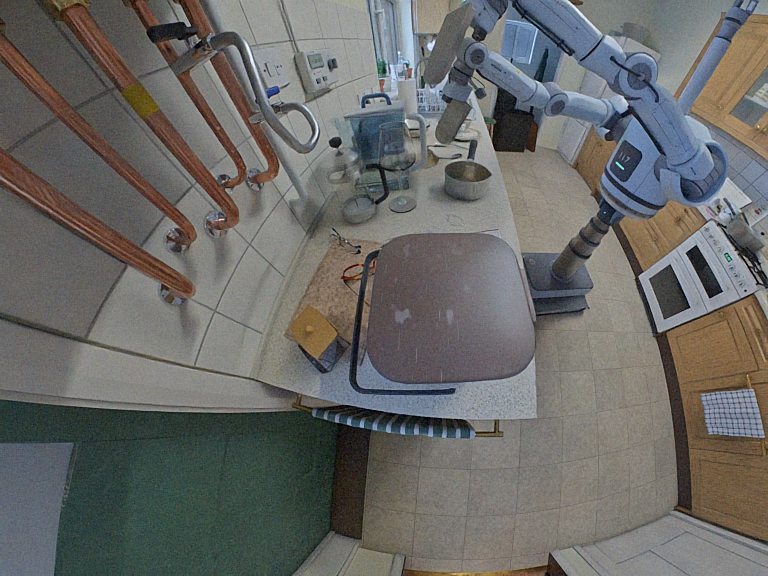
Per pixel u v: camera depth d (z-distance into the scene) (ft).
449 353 0.581
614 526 2.199
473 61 1.039
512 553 2.232
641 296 4.716
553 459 3.067
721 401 1.871
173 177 0.444
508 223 1.653
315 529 2.018
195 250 0.633
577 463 2.972
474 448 3.267
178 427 0.730
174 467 0.618
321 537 2.099
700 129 0.838
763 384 1.237
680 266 3.238
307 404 1.654
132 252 0.271
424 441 3.337
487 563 2.164
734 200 2.131
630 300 4.651
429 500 2.812
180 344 0.574
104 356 0.245
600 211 2.522
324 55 0.967
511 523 2.537
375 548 2.306
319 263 1.467
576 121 6.593
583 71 5.072
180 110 0.361
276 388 1.244
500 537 2.414
